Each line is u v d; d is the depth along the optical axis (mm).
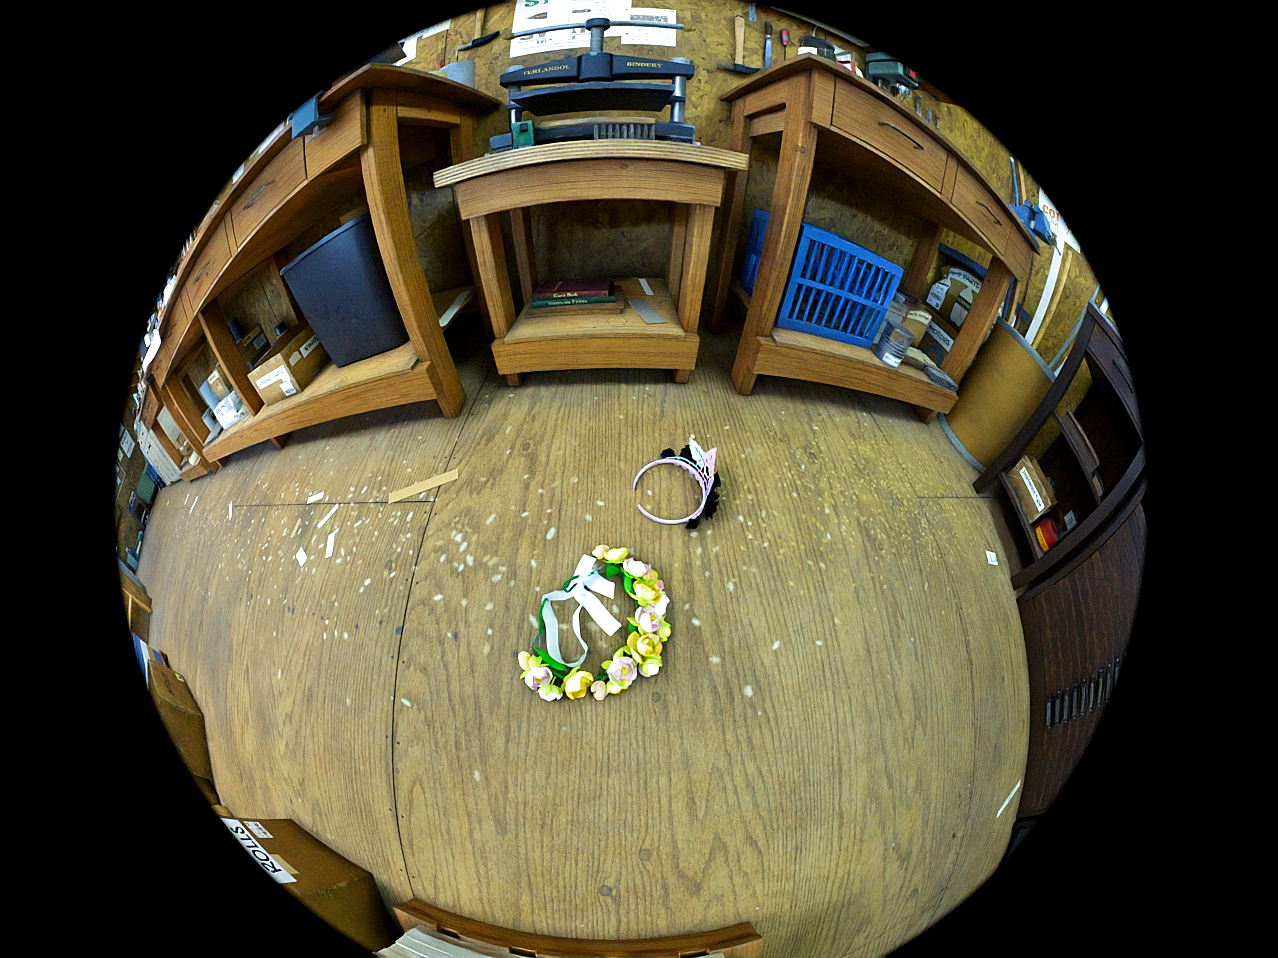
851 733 357
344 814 200
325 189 187
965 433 725
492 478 628
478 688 406
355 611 446
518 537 556
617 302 703
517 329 669
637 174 350
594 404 759
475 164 274
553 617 474
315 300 389
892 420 814
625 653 433
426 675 406
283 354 438
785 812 293
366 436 710
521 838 271
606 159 322
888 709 369
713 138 488
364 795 247
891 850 178
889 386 682
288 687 316
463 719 375
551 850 263
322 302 405
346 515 563
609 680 419
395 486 613
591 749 368
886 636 448
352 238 313
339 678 367
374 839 191
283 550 492
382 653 413
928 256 548
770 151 493
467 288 833
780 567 534
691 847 272
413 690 387
